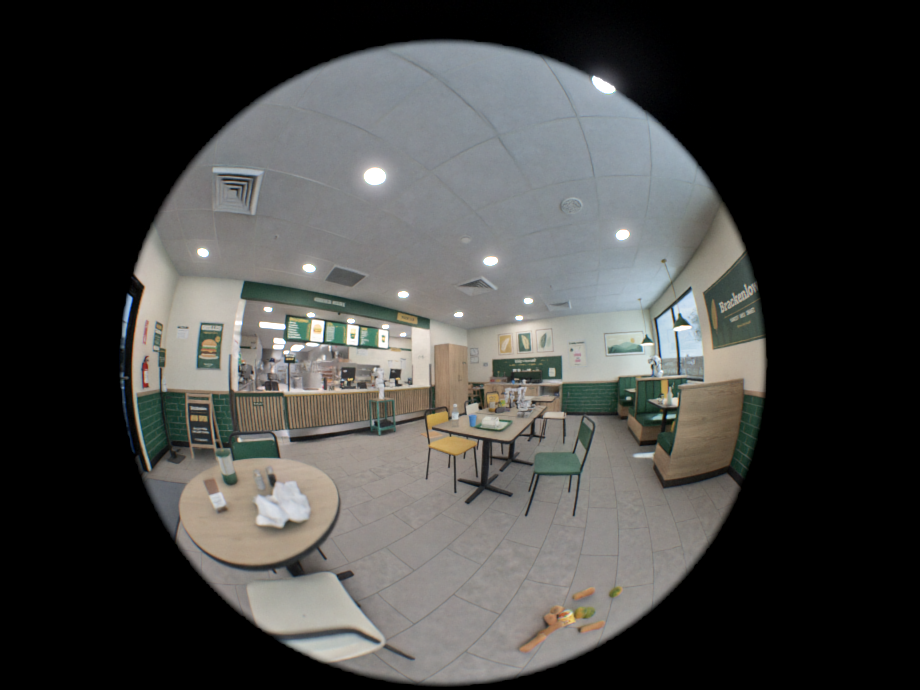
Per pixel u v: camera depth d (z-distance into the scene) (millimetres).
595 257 1806
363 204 1247
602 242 1466
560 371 4676
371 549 837
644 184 415
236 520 193
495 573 642
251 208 702
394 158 804
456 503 1497
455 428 1641
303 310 3756
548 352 4934
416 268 2579
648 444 1602
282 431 2377
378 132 539
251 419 1957
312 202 1033
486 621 279
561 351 4688
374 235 1741
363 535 968
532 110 301
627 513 719
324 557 618
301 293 2706
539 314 4662
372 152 708
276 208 901
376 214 1415
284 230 1238
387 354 7457
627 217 911
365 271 2524
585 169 643
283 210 970
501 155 766
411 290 3364
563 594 320
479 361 6385
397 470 2165
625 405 3049
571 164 657
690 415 642
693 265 715
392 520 1210
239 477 409
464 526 1161
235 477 371
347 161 731
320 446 2612
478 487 1684
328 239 1636
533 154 688
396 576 626
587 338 4201
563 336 4652
